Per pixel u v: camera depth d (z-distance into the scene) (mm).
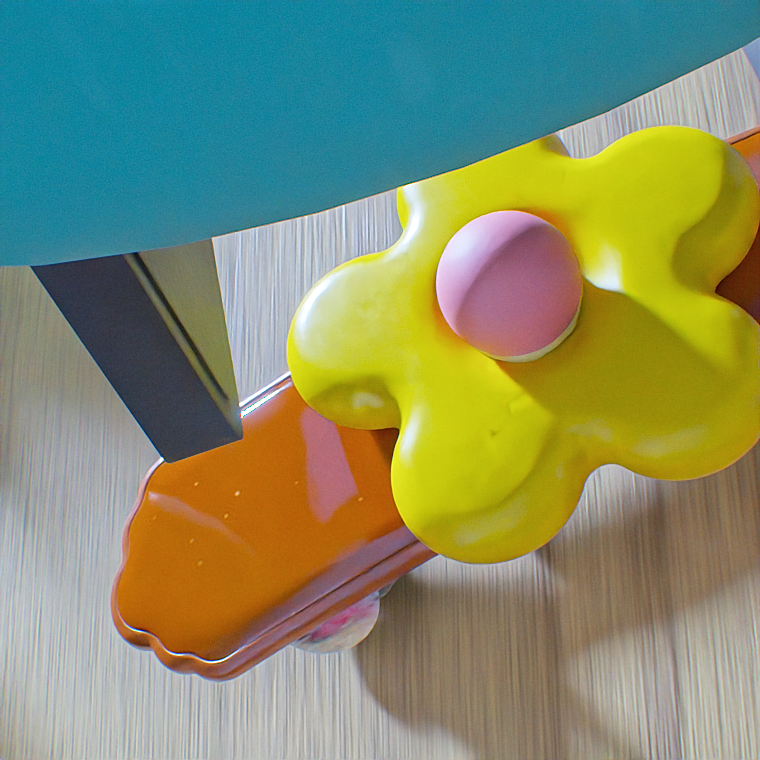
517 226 94
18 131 55
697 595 104
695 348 93
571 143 123
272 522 105
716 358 92
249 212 60
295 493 105
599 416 93
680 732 101
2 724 118
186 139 55
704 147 99
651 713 102
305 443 106
